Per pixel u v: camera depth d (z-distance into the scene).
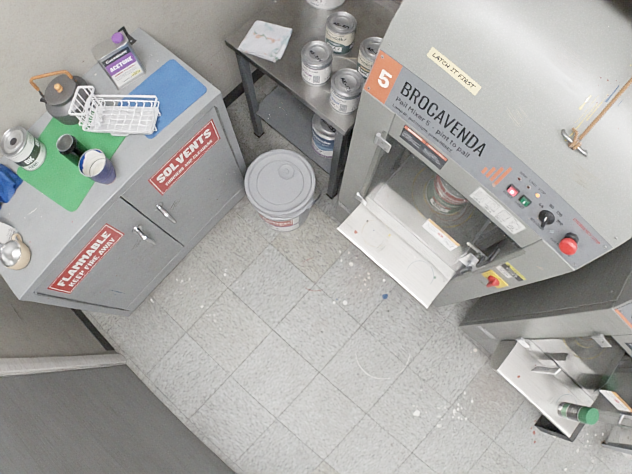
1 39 0.946
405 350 1.976
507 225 0.973
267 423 1.891
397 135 1.039
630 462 1.816
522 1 0.665
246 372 1.946
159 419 1.706
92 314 1.998
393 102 0.943
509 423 1.889
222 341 1.979
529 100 0.726
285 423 1.892
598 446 1.845
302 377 1.944
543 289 1.344
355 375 1.948
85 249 1.270
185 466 1.507
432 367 1.957
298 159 1.812
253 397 1.921
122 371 1.824
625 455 1.809
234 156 1.690
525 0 0.663
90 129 1.210
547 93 0.700
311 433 1.883
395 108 0.951
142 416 1.598
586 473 1.812
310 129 1.963
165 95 1.274
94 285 1.480
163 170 1.342
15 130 1.117
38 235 1.168
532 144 0.768
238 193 2.037
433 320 2.009
